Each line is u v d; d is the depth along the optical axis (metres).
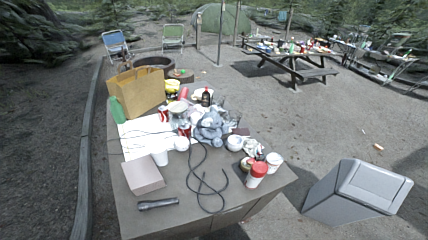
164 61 3.417
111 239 1.178
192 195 0.724
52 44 3.715
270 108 2.827
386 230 1.326
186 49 5.040
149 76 1.081
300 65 4.553
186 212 0.655
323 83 3.719
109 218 1.309
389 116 2.850
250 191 0.751
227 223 1.077
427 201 1.569
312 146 2.185
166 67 2.930
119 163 0.826
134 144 0.928
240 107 2.808
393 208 0.894
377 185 0.930
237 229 1.335
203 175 0.804
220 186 0.769
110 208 1.387
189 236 0.987
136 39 5.686
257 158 0.898
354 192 0.973
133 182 0.668
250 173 0.688
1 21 3.435
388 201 0.903
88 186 1.468
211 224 0.868
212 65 4.103
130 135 0.986
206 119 0.858
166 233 0.680
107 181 1.627
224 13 6.745
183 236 0.913
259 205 0.979
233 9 6.814
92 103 2.598
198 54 4.700
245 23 6.955
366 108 3.031
